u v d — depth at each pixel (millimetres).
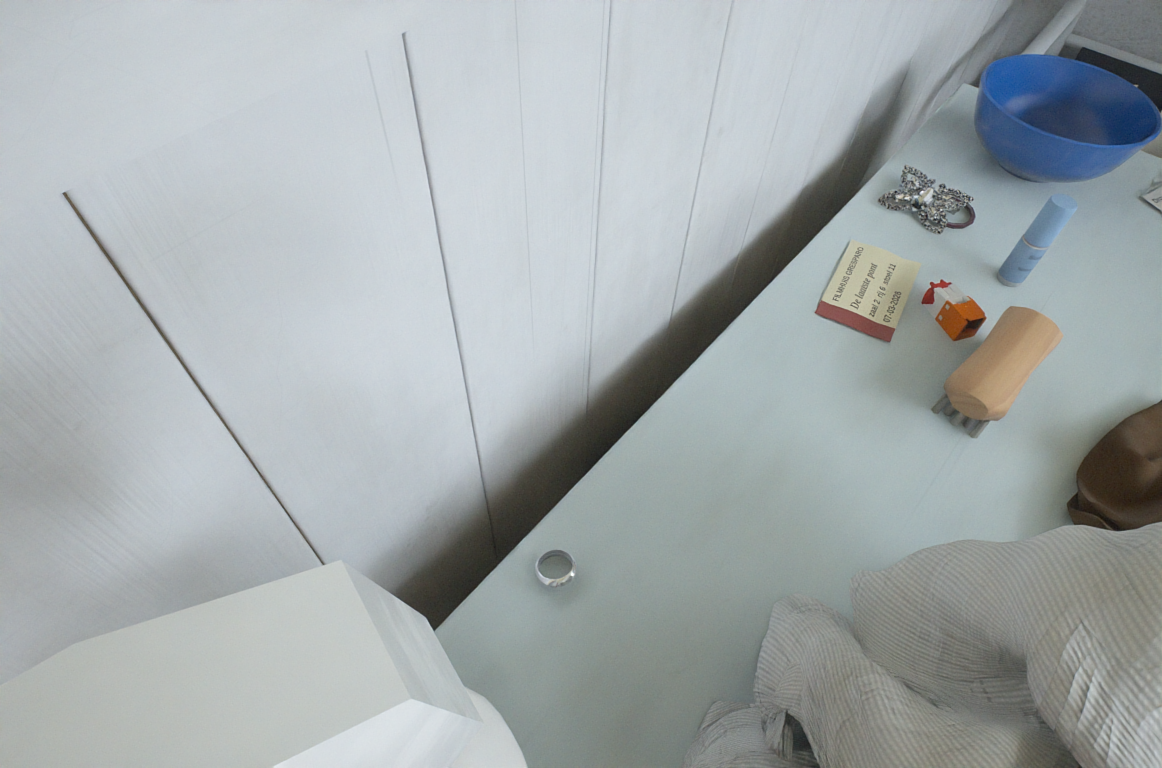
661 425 396
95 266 153
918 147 572
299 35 146
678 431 394
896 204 525
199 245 170
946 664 242
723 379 417
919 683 238
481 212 251
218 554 239
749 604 333
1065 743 192
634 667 314
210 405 204
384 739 73
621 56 267
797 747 249
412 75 195
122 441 183
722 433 393
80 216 147
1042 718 214
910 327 447
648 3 262
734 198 451
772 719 246
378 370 254
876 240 499
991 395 371
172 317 175
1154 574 199
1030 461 387
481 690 307
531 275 302
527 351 338
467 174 234
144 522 204
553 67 239
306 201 188
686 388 413
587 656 317
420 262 240
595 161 293
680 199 384
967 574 239
